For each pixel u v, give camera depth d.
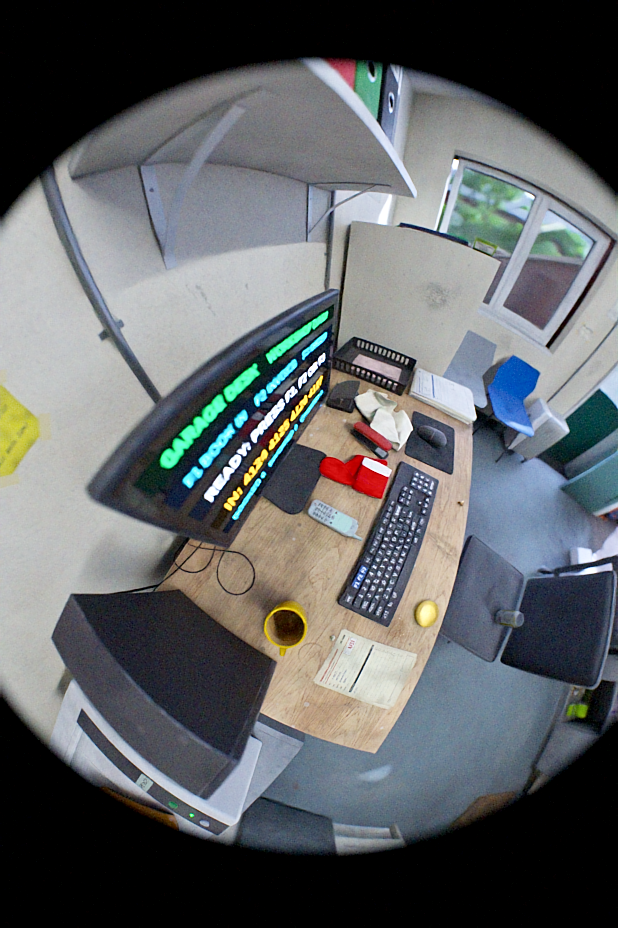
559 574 0.771
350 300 0.812
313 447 0.614
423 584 0.415
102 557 0.295
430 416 0.716
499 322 1.039
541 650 0.297
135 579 0.408
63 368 0.147
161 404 0.141
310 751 0.451
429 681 0.679
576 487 1.193
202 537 0.255
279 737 0.214
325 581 0.421
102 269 0.127
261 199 0.245
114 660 0.097
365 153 0.116
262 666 0.269
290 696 0.271
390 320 0.805
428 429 0.628
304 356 0.330
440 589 0.406
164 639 0.190
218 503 0.267
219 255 0.278
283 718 0.237
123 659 0.107
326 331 0.364
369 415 0.667
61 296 0.097
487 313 1.061
